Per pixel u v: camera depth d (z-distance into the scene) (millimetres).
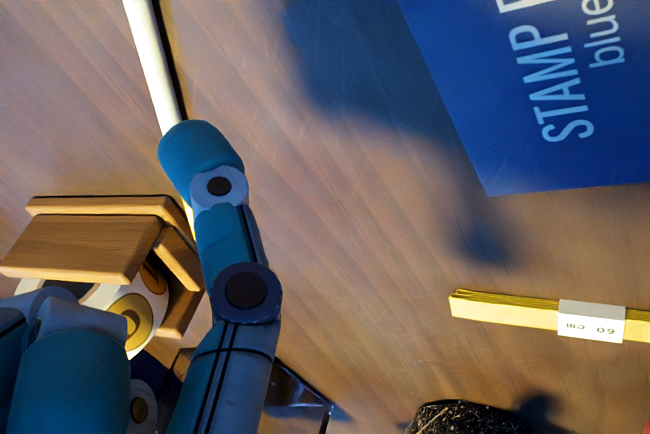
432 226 251
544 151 182
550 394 328
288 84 215
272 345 134
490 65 165
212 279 140
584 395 318
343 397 416
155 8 207
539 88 166
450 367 338
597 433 346
